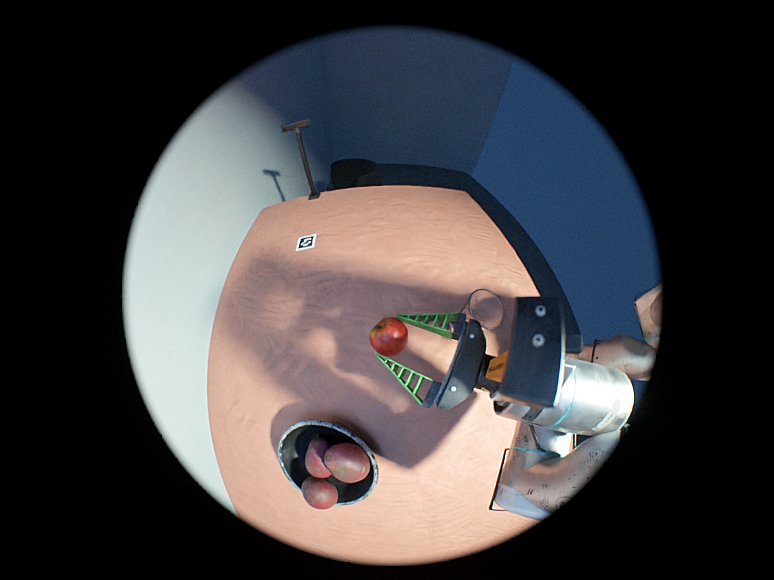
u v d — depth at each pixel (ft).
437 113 6.128
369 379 0.986
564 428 0.197
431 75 3.360
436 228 1.776
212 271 1.176
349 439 0.714
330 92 3.964
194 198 0.666
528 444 0.313
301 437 0.664
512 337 0.222
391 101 5.285
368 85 4.011
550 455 0.199
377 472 0.530
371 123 6.718
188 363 0.636
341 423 0.816
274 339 1.039
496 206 8.044
